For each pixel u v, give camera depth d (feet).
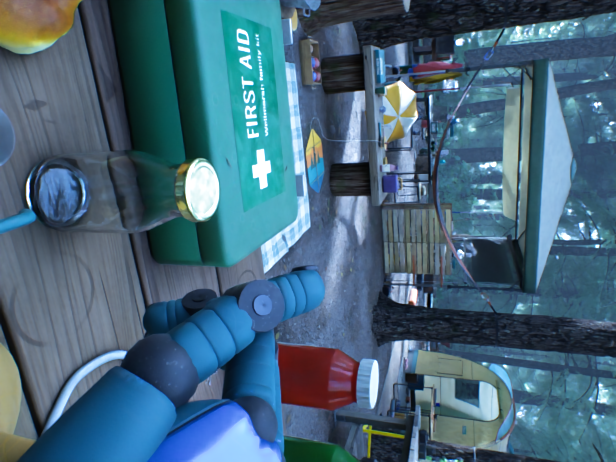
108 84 1.327
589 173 70.279
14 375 0.975
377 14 10.391
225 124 1.396
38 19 0.970
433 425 25.270
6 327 1.046
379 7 10.006
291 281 0.491
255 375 0.445
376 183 12.145
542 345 17.559
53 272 1.150
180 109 1.327
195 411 0.390
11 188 1.041
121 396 0.358
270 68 1.720
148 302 1.510
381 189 12.529
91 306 1.270
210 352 0.414
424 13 15.281
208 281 1.864
